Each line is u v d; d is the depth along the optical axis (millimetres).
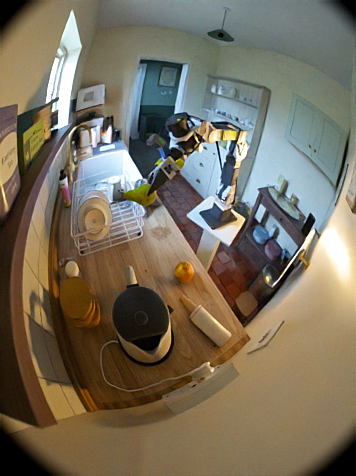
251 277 1789
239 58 1428
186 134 428
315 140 923
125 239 670
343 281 94
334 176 827
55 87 475
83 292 362
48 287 361
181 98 2168
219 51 1622
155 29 920
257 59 1172
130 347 255
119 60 1171
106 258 587
